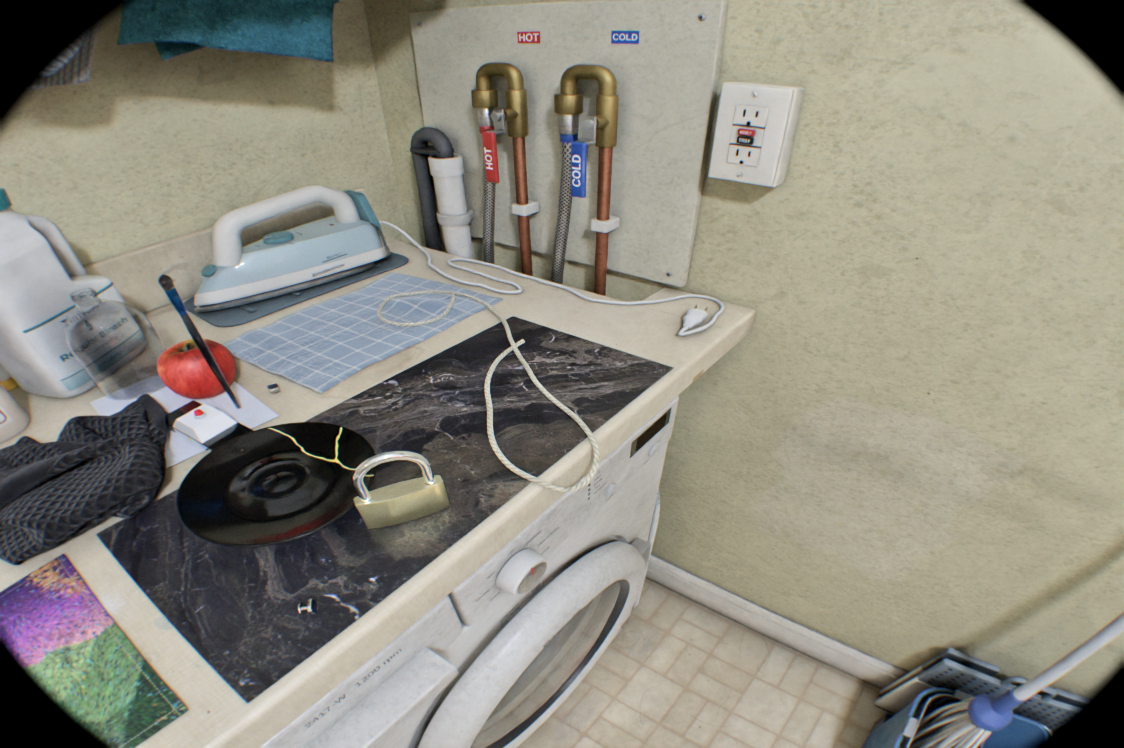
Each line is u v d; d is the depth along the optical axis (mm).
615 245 740
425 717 563
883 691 1011
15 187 516
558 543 585
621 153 648
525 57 633
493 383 551
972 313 546
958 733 684
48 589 333
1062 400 540
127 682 282
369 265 785
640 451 659
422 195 841
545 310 692
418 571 364
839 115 502
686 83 551
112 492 375
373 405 520
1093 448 546
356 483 357
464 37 659
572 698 1049
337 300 715
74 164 557
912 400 648
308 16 557
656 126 602
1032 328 518
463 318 671
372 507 376
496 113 638
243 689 288
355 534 390
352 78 776
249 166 728
